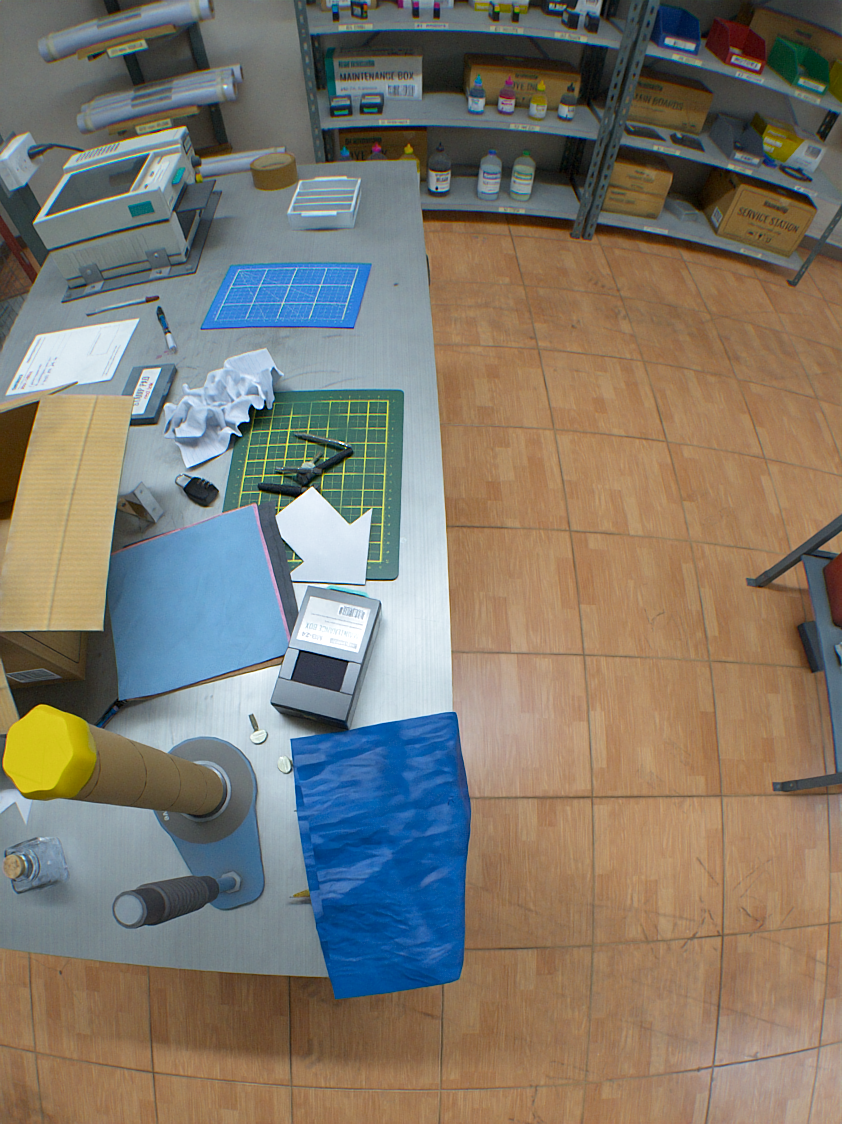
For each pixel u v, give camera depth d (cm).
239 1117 135.1
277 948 57.2
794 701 141.0
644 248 165.8
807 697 140.9
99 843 59.4
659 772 140.8
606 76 109.3
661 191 138.5
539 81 106.9
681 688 143.1
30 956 142.9
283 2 87.5
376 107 117.2
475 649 147.1
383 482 62.6
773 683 141.9
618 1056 132.3
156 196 56.0
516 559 149.7
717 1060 130.2
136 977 141.0
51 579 46.7
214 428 64.1
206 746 59.3
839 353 156.3
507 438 154.8
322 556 61.1
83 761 30.0
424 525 62.0
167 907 36.9
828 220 144.2
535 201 156.0
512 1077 133.3
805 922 133.3
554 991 135.5
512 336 160.3
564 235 167.6
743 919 134.7
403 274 67.8
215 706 60.6
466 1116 132.5
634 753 141.7
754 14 62.3
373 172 72.7
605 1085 131.5
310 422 64.2
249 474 63.6
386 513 62.0
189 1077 137.0
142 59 103.0
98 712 61.2
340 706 55.2
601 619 146.5
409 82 114.0
